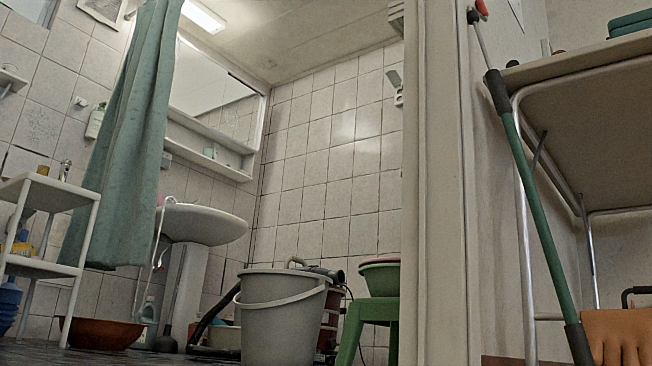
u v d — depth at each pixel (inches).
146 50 88.99
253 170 136.04
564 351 58.55
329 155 122.92
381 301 42.79
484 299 36.37
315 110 132.08
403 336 33.99
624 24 37.70
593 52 37.37
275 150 137.03
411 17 43.99
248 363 45.15
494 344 36.75
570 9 94.26
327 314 83.81
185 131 117.90
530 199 35.05
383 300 42.70
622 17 37.98
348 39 123.55
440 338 32.25
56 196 69.58
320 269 87.27
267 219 129.44
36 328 82.84
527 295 36.52
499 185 44.87
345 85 127.93
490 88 40.22
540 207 34.52
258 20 118.80
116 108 95.75
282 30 121.95
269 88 147.69
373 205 108.91
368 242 106.36
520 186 39.79
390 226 104.16
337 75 131.27
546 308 53.53
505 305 40.63
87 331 67.83
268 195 132.45
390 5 51.52
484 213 39.66
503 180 46.36
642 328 30.94
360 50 127.61
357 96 123.74
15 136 85.08
